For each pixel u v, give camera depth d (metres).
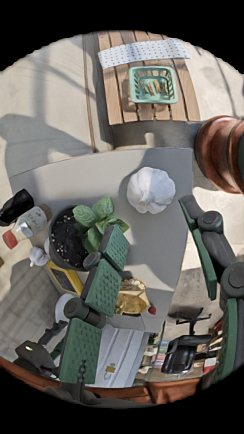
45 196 0.258
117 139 0.925
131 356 0.432
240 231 0.924
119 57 0.304
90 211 0.170
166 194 0.151
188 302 1.546
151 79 0.356
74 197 0.238
